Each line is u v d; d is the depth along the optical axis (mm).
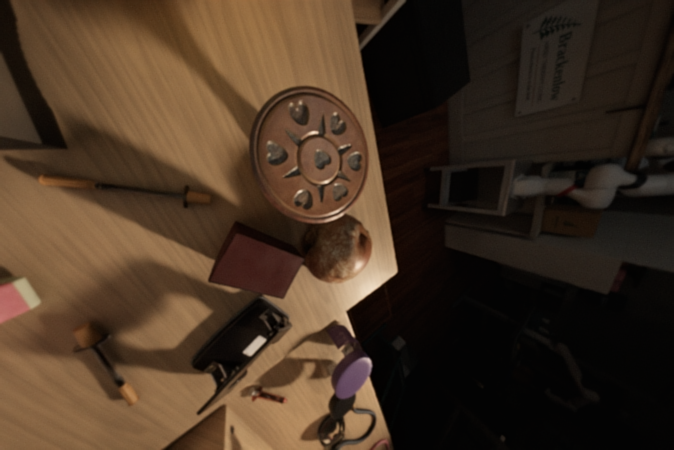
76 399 153
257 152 118
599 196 919
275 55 176
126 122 136
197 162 163
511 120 1324
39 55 110
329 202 152
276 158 125
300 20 181
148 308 167
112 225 143
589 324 2977
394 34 865
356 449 522
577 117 1069
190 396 203
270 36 171
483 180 1859
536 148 1276
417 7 740
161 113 144
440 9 811
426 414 3081
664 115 1750
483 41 1271
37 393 140
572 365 1665
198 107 155
